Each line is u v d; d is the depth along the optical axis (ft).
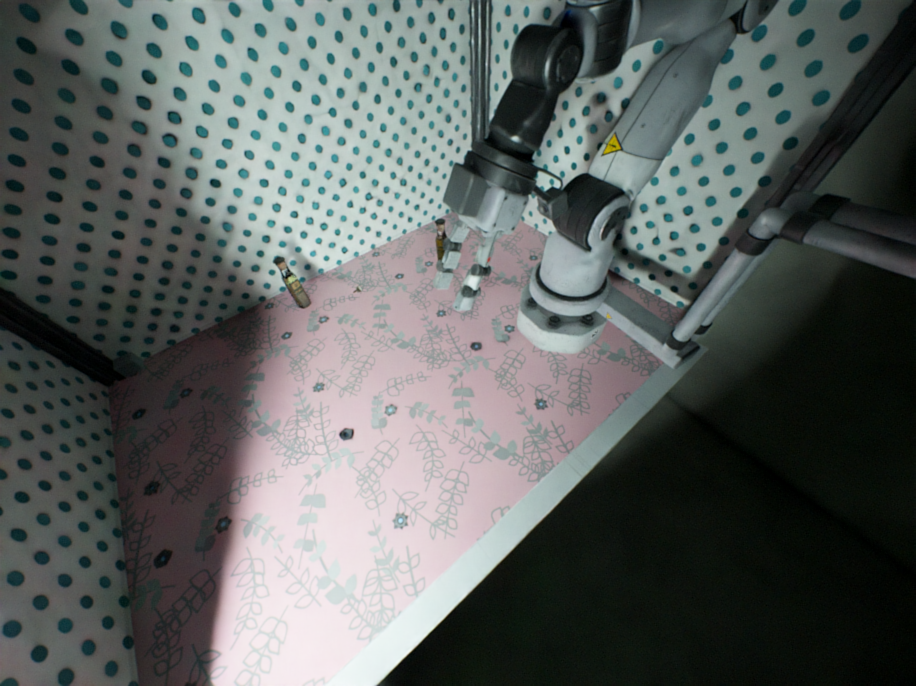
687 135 1.441
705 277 1.697
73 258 1.460
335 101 1.726
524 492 1.330
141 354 1.883
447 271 1.220
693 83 1.045
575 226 1.291
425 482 1.378
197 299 1.894
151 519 1.349
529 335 1.781
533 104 0.816
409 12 1.687
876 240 0.708
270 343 1.921
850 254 0.747
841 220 0.834
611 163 1.219
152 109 1.338
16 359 1.352
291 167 1.786
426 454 1.453
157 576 1.221
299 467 1.450
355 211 2.176
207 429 1.595
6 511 0.990
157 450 1.541
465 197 0.902
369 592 1.155
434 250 2.390
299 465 1.456
